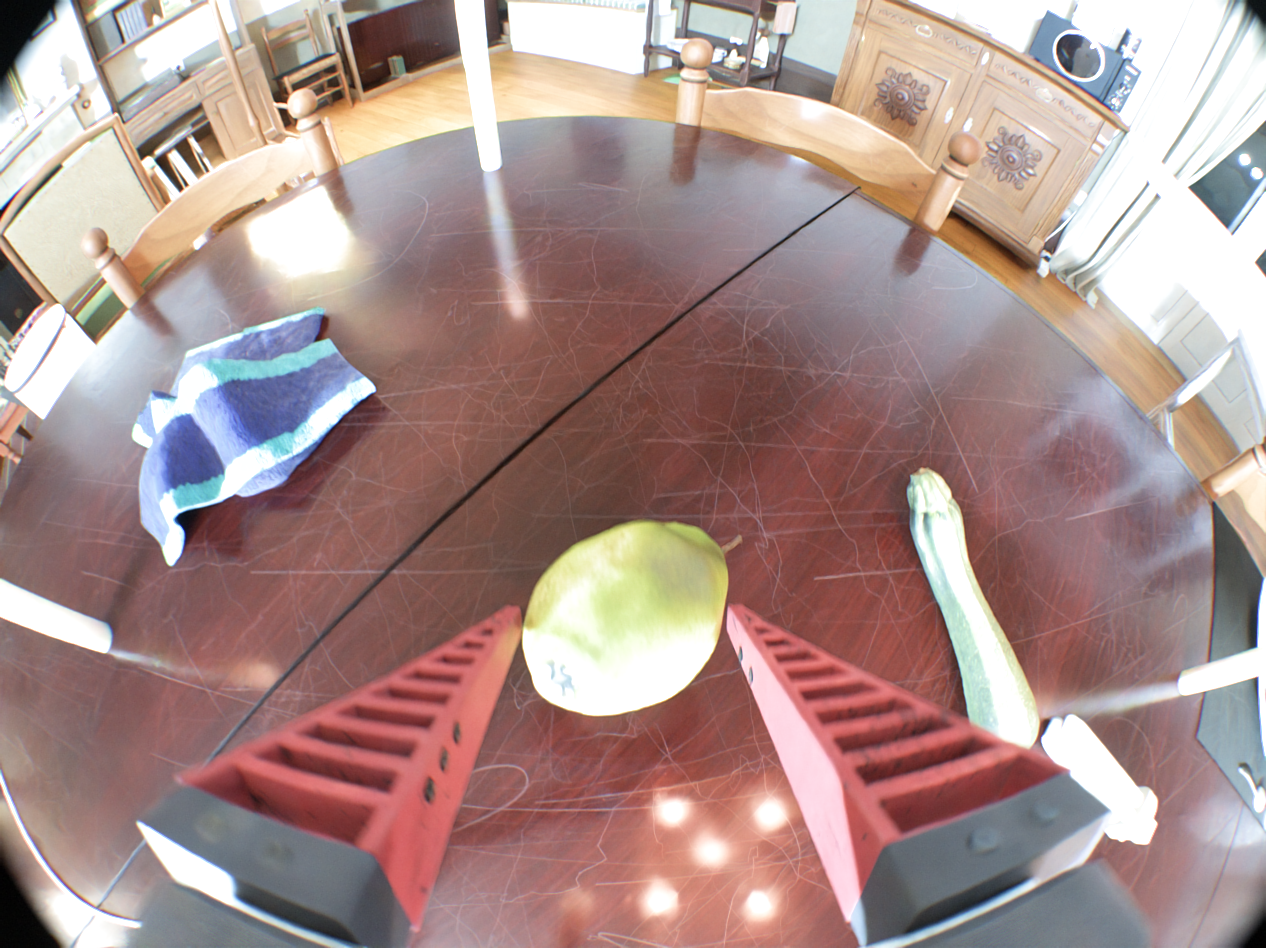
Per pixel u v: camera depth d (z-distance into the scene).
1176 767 0.173
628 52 2.357
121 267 0.314
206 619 0.201
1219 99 0.548
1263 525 0.301
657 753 0.200
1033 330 0.369
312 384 0.263
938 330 0.346
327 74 2.083
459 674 0.097
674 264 0.352
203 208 0.390
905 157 0.440
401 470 0.257
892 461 0.282
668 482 0.265
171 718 0.167
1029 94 1.154
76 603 0.179
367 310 0.316
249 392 0.225
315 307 0.317
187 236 0.394
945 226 1.837
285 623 0.209
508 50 2.844
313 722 0.067
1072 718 0.186
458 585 0.230
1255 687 0.189
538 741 0.198
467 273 0.337
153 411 0.217
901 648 0.228
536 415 0.280
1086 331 1.629
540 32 2.555
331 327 0.307
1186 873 0.119
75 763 0.123
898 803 0.056
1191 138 0.772
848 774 0.061
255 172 0.411
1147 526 0.274
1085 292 1.763
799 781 0.077
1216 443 1.450
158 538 0.211
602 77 2.429
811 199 0.423
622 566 0.131
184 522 0.226
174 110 1.278
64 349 0.608
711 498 0.262
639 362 0.303
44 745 0.115
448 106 2.174
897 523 0.262
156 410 0.218
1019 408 0.316
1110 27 0.700
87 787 0.119
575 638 0.120
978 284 0.390
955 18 1.109
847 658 0.225
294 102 0.357
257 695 0.187
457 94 2.283
